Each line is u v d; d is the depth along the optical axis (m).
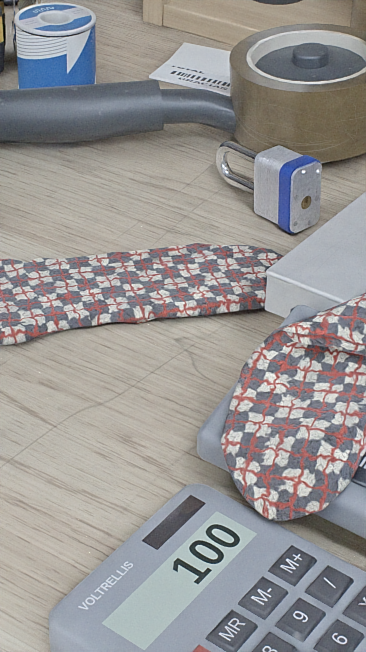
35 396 0.622
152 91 0.810
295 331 0.548
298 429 0.536
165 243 0.740
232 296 0.682
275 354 0.556
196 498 0.538
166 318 0.676
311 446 0.529
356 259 0.616
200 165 0.818
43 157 0.821
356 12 0.942
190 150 0.834
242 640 0.478
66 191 0.786
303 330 0.547
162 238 0.744
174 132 0.855
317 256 0.618
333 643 0.479
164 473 0.579
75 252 0.729
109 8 1.030
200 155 0.829
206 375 0.639
